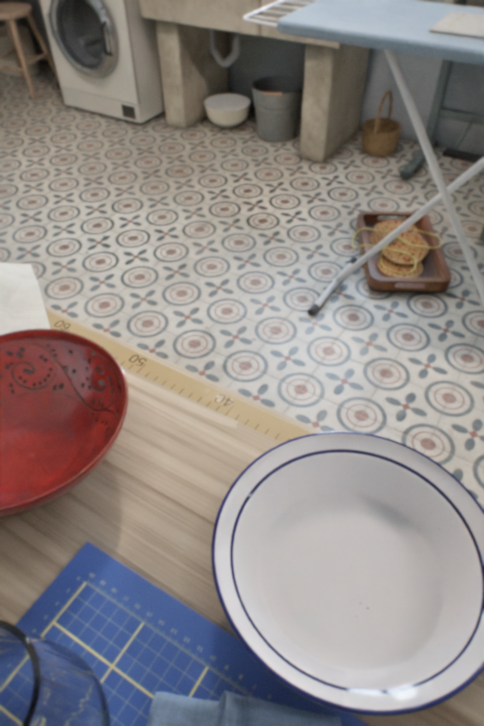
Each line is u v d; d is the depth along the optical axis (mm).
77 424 450
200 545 387
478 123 2571
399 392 1641
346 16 1355
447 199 1539
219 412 473
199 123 3118
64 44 2976
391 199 2478
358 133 3003
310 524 385
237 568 335
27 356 460
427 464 377
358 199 2480
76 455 431
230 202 2468
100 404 440
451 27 1260
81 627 345
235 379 1684
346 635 332
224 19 2481
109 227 2322
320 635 332
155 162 2764
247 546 357
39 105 3334
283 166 2722
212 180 2621
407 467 382
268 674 325
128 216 2386
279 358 1749
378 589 352
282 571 361
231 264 2122
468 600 326
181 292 1998
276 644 306
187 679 323
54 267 2116
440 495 367
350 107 2777
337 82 2528
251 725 293
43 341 457
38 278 2065
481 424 1552
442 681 285
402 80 1409
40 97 3432
